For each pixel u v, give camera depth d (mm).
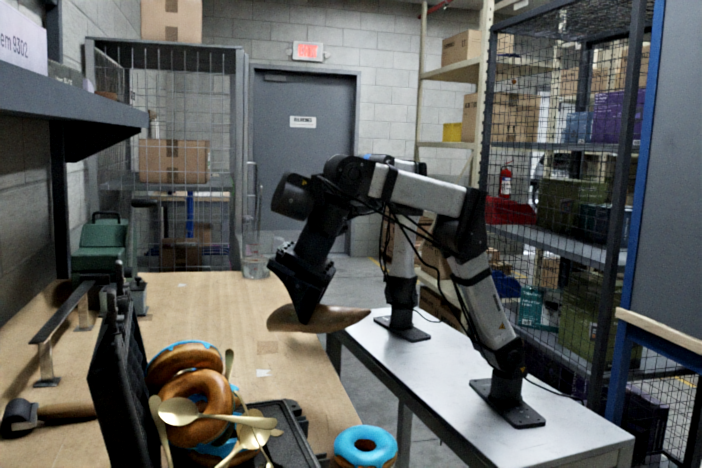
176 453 660
